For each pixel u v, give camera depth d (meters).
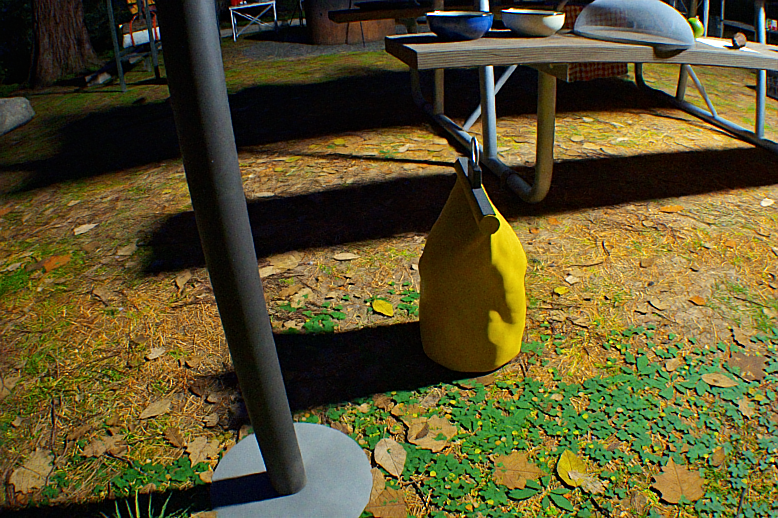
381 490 0.657
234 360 0.549
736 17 10.185
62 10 5.149
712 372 0.769
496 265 0.725
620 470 0.641
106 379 0.877
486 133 1.552
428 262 0.797
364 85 2.796
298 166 1.733
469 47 0.946
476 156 0.720
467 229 0.724
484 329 0.785
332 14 2.076
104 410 0.807
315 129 2.107
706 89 2.609
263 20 8.405
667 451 0.651
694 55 1.017
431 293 0.796
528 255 1.146
